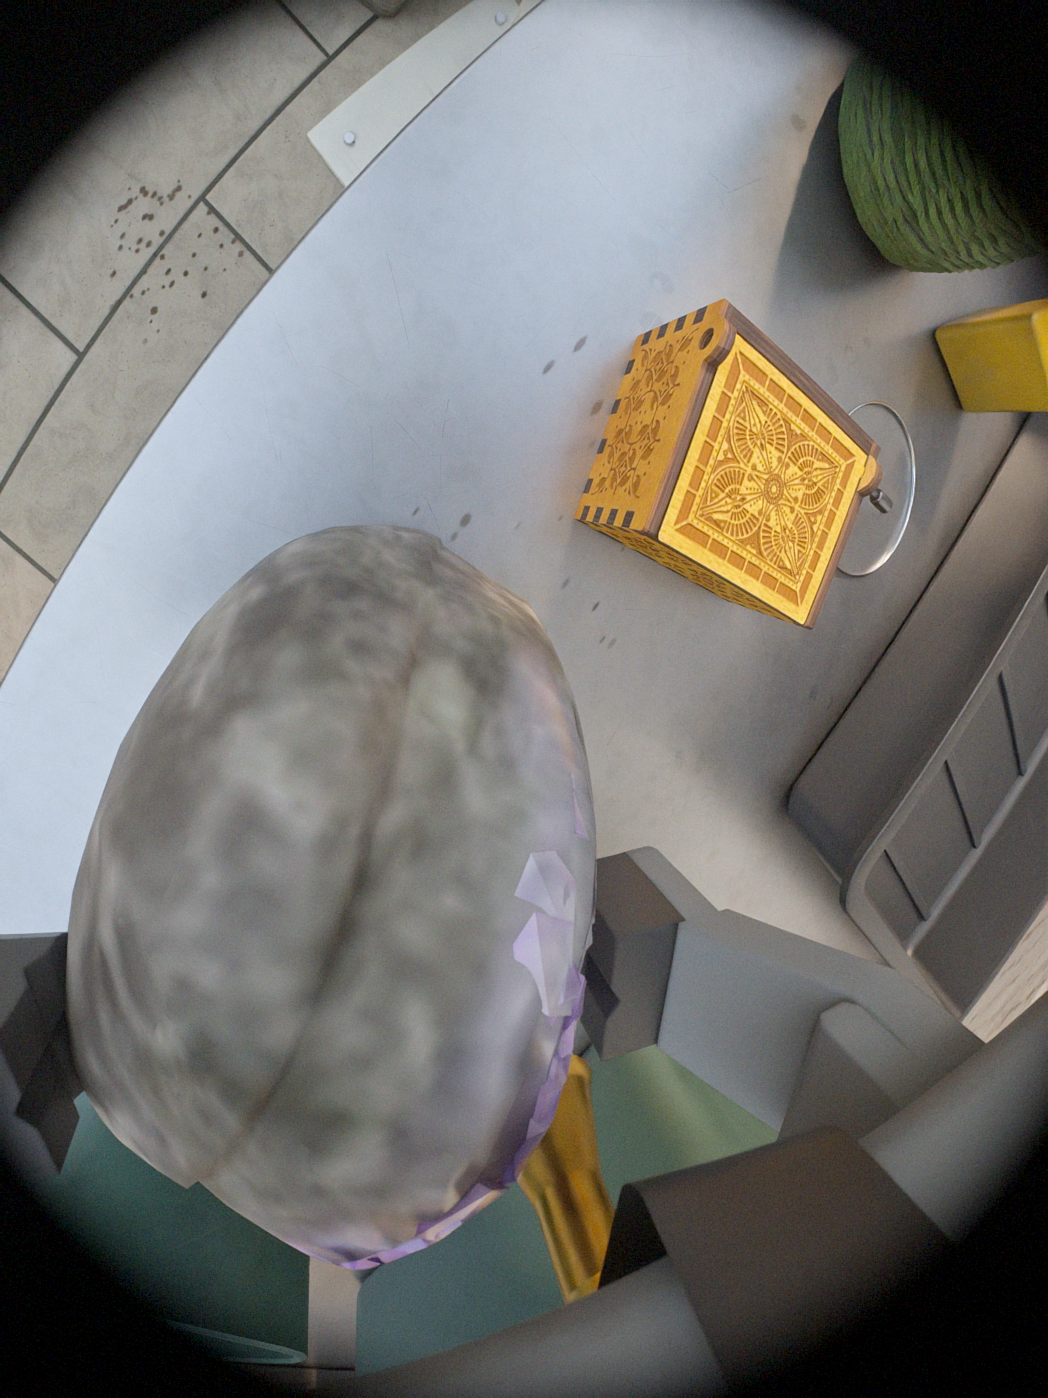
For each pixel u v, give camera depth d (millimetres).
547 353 131
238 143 674
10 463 701
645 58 113
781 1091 51
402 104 718
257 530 122
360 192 106
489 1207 205
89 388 713
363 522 129
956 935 286
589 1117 132
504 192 115
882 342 163
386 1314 206
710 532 119
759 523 122
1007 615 164
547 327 129
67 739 120
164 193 663
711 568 122
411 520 133
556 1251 105
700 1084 186
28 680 112
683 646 173
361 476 126
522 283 123
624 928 57
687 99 120
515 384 131
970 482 200
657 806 190
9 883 123
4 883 123
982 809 286
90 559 110
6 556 736
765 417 114
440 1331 181
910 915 291
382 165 105
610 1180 174
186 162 659
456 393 127
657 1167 164
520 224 119
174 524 115
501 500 139
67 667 115
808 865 236
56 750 119
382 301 115
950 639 181
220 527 119
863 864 161
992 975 263
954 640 179
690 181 127
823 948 52
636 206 125
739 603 162
